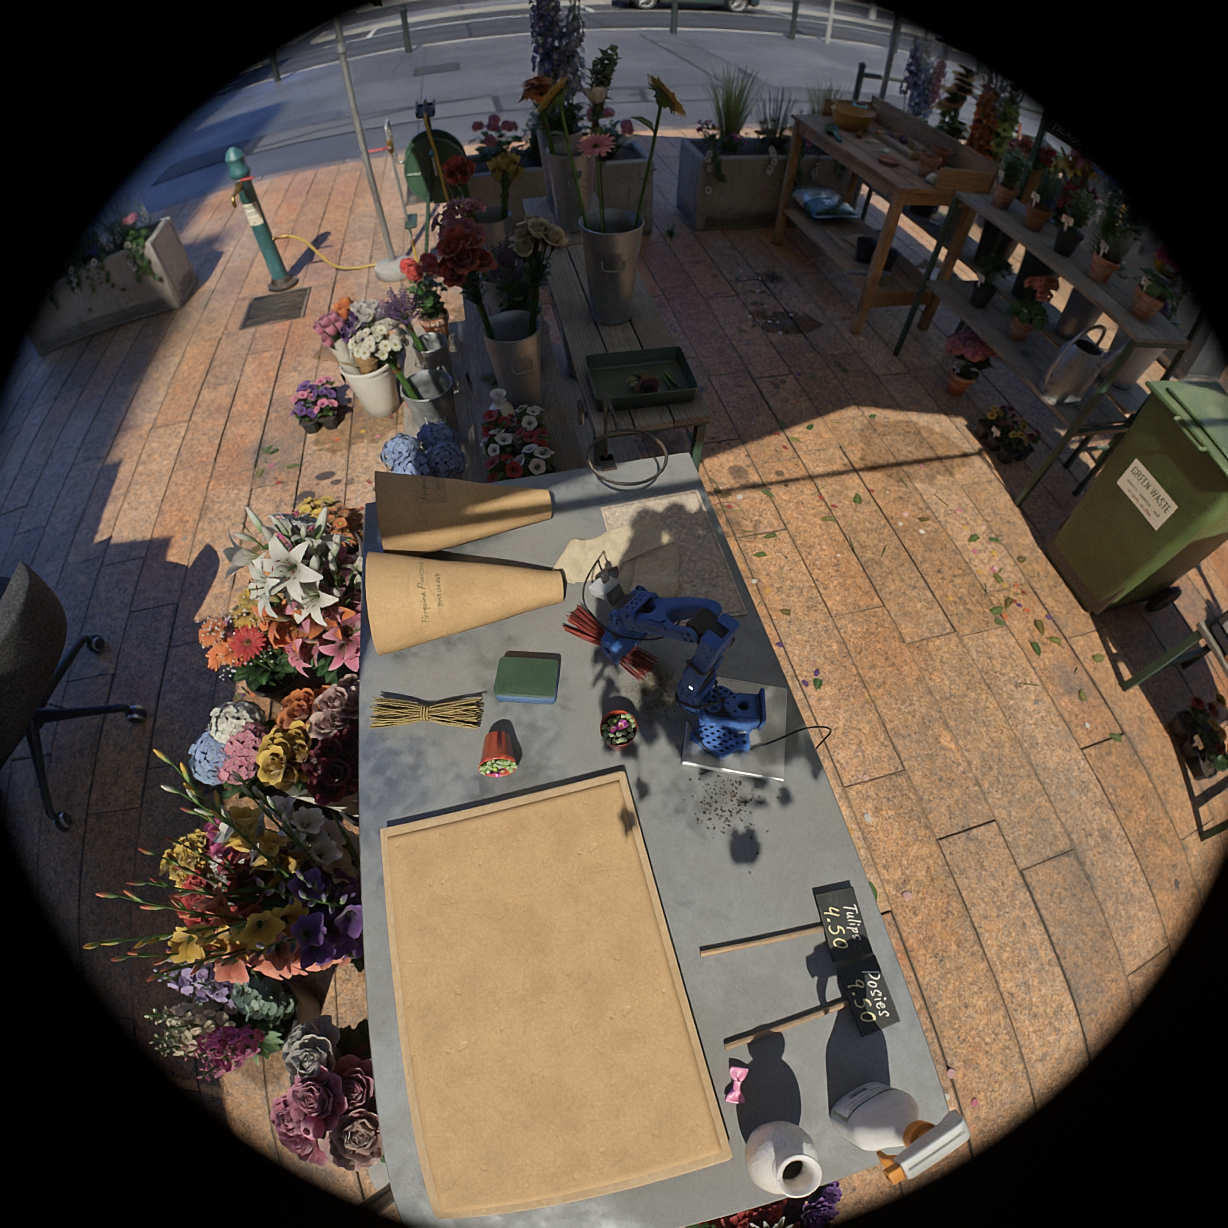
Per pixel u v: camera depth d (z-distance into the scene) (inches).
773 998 26.24
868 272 108.45
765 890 29.07
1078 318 88.83
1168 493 62.05
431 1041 24.47
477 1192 20.89
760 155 133.00
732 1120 23.32
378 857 29.75
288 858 34.34
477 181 124.40
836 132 106.39
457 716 33.37
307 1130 29.55
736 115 126.65
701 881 29.34
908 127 108.51
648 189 134.41
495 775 31.27
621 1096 23.40
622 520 42.84
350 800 50.85
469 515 38.70
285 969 29.97
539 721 34.17
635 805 31.50
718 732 32.67
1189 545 62.86
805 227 128.22
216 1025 40.76
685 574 40.10
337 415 102.81
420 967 26.25
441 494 38.03
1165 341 64.57
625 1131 22.59
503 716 34.33
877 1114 20.34
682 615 28.08
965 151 96.14
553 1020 25.15
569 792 31.18
